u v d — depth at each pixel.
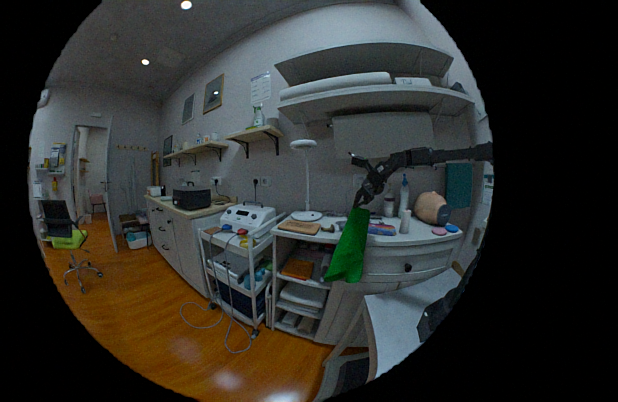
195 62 1.632
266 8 0.855
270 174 1.049
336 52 0.527
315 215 0.699
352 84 0.493
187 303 0.792
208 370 0.226
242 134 0.915
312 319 0.567
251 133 0.897
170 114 2.171
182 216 0.853
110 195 1.654
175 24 0.866
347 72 0.673
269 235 0.796
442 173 0.394
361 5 0.476
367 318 0.193
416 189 0.512
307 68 0.703
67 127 0.789
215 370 0.238
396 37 0.420
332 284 0.452
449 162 0.354
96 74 0.920
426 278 0.203
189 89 1.806
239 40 1.257
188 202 0.895
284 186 0.988
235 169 1.240
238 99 1.230
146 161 2.331
